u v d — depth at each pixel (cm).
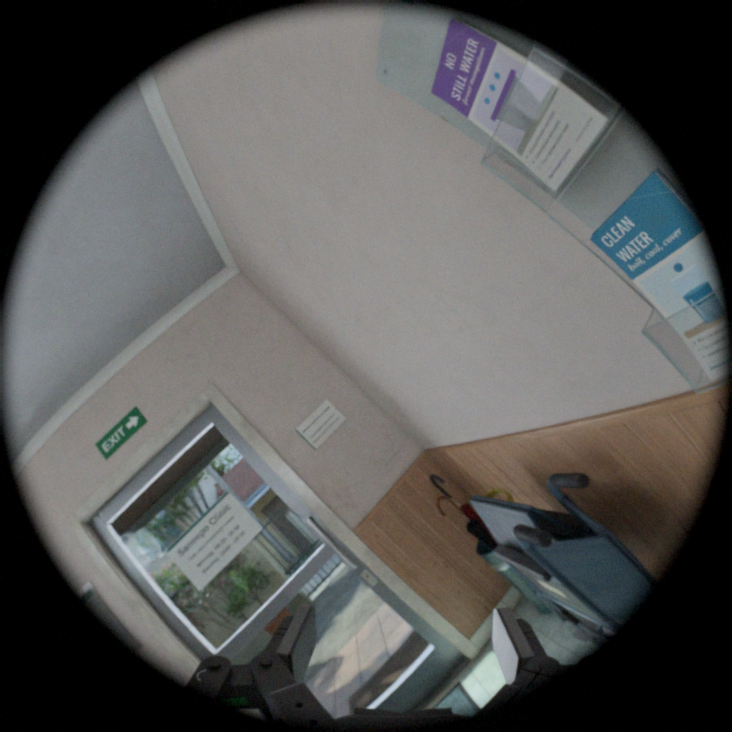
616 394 53.3
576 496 88.8
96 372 179.8
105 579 151.6
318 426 187.7
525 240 46.6
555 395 66.8
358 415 191.9
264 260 154.0
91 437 174.3
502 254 51.7
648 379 46.0
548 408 71.9
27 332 124.3
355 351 151.2
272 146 76.9
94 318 153.7
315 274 118.8
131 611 148.1
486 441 109.5
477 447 120.9
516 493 125.0
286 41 47.9
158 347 194.3
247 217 128.0
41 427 167.1
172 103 98.2
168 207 144.7
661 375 43.5
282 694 8.2
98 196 113.7
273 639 12.2
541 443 83.7
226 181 116.1
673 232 24.4
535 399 73.4
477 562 171.3
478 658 152.5
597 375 54.0
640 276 29.8
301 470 180.0
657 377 44.4
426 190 53.6
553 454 82.9
